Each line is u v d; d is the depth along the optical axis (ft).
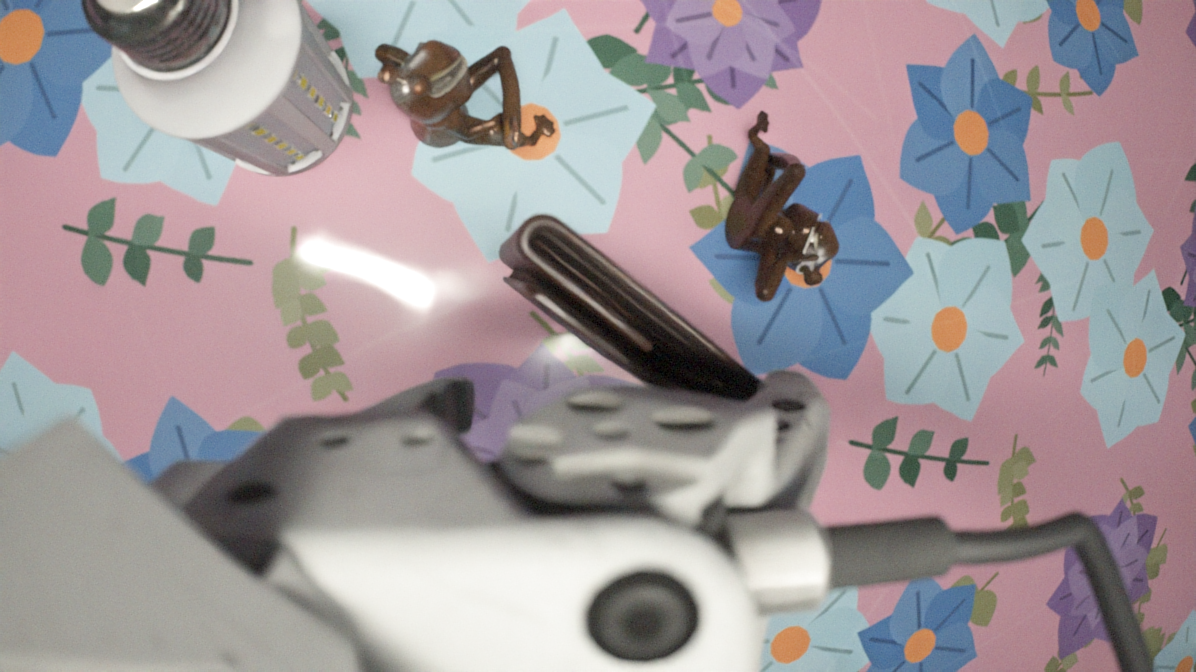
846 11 0.829
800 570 0.213
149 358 0.735
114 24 0.357
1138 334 0.971
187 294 0.736
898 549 0.220
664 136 0.808
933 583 0.944
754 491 0.238
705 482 0.179
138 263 0.721
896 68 0.849
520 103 0.735
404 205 0.768
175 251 0.728
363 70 0.743
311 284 0.759
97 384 0.726
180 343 0.740
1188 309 0.991
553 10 0.770
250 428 0.764
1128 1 0.909
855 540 0.222
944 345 0.902
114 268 0.717
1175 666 1.098
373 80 0.746
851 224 0.859
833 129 0.842
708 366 0.515
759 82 0.820
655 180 0.812
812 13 0.822
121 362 0.729
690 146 0.814
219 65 0.447
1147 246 0.958
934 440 0.916
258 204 0.739
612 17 0.782
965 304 0.902
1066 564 0.994
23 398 0.709
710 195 0.825
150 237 0.721
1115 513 1.004
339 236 0.759
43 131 0.682
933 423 0.912
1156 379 0.990
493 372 0.804
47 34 0.668
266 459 0.189
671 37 0.796
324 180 0.749
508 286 0.797
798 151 0.837
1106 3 0.901
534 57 0.773
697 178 0.820
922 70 0.855
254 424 0.764
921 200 0.873
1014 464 0.947
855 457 0.896
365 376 0.780
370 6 0.736
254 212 0.740
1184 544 1.055
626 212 0.810
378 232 0.766
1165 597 1.062
